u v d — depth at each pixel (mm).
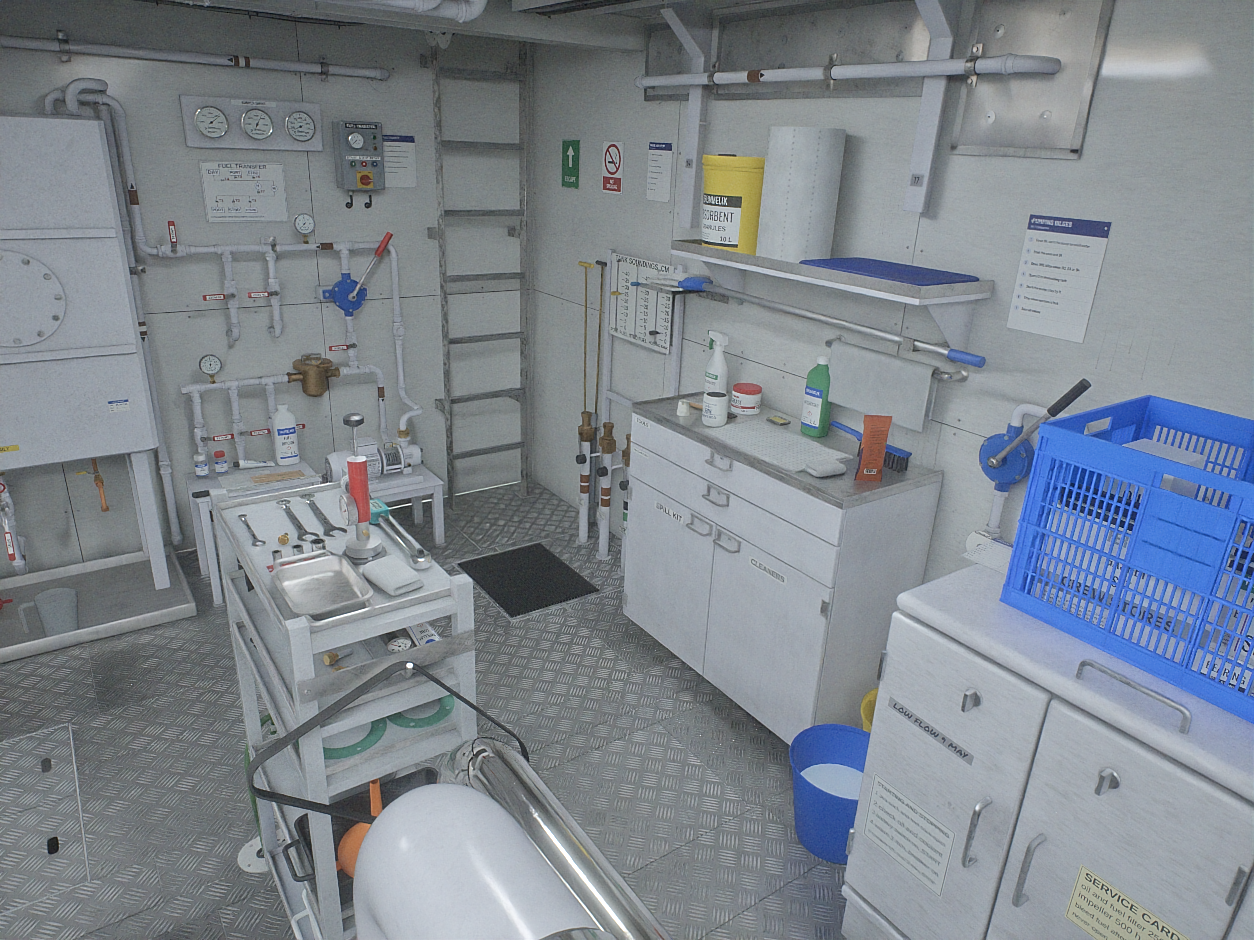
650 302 3411
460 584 1445
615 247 3604
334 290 3554
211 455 3628
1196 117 1779
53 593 3287
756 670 2634
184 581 3333
